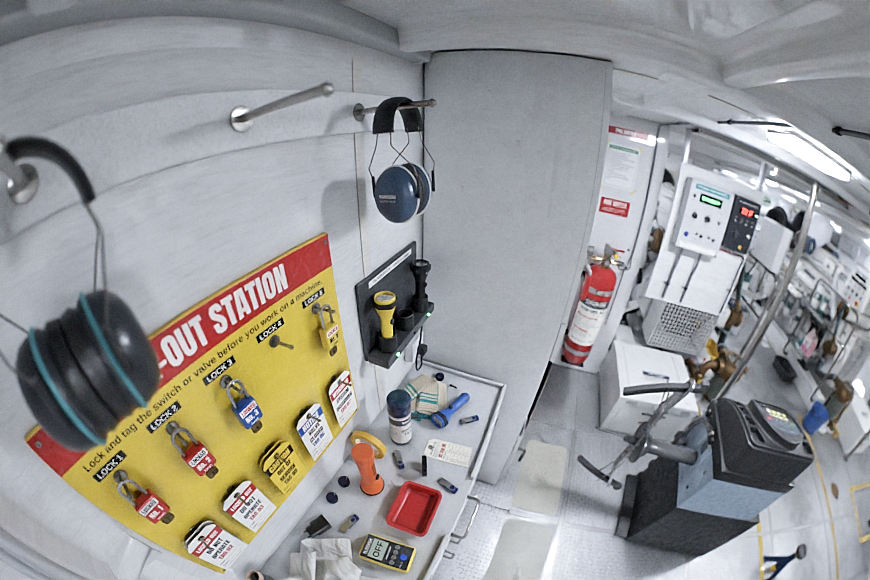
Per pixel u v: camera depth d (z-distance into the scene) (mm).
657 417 885
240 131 301
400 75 607
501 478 1418
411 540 574
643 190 1475
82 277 172
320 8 289
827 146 158
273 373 459
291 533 559
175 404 286
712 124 630
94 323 119
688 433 971
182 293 297
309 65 375
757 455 497
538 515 1276
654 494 1022
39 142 63
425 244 952
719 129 623
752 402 672
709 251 1180
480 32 412
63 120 109
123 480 186
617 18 272
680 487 831
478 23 400
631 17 251
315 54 375
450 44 455
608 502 1259
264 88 322
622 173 1494
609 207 1627
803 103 153
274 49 307
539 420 1859
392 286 807
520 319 928
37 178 98
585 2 256
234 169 327
